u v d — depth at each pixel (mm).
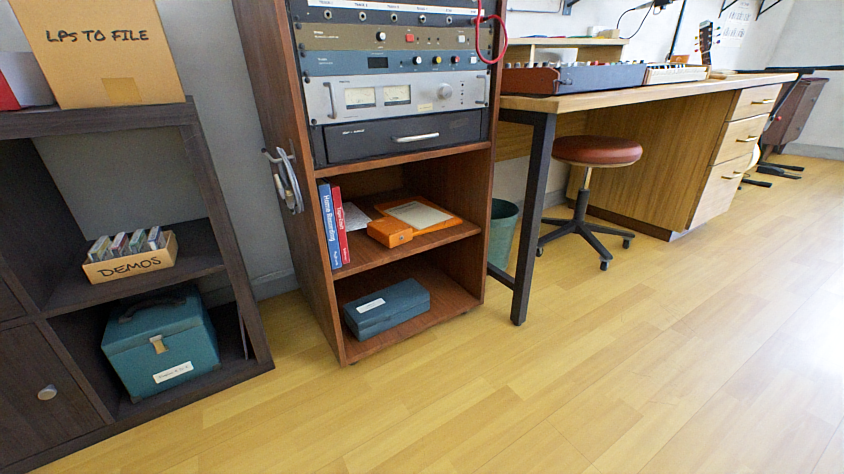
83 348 800
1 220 655
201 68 990
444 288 1261
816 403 879
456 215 1168
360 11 650
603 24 1786
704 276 1402
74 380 766
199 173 738
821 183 2366
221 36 987
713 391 917
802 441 794
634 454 776
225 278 1253
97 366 838
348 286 1292
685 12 2122
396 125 776
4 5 772
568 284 1379
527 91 917
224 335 1113
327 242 836
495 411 881
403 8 690
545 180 932
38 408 750
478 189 1037
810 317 1166
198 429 863
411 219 1112
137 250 802
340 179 1302
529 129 1652
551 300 1288
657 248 1622
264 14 647
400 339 1049
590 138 1497
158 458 802
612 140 1440
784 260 1494
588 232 1531
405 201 1275
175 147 1028
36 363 717
